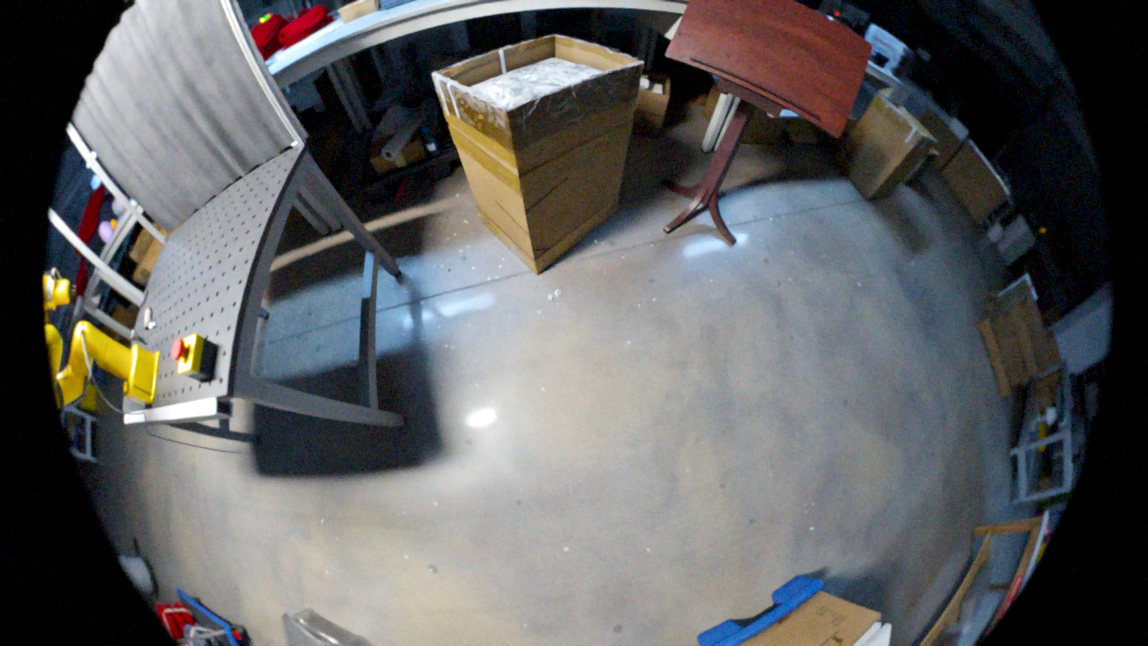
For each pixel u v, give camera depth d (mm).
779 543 674
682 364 1014
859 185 1616
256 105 409
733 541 700
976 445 634
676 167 1554
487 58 750
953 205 1981
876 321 1107
